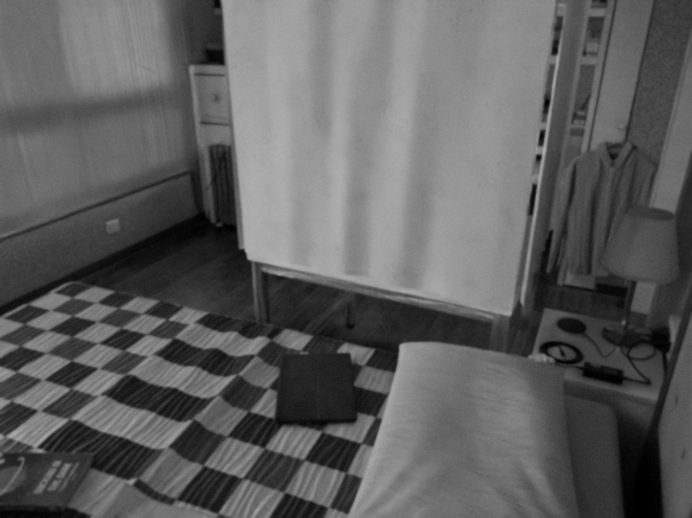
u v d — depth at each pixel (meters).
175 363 1.651
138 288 3.354
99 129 3.369
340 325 2.963
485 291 1.611
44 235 3.190
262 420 1.422
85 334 1.800
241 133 1.791
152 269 3.605
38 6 2.883
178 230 4.216
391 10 1.438
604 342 1.748
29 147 2.976
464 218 1.557
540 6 1.281
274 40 1.613
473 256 1.583
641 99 2.855
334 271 1.815
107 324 1.857
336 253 1.785
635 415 1.534
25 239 3.085
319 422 1.401
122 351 1.709
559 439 1.206
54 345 1.737
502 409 1.286
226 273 3.553
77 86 3.176
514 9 1.309
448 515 1.020
